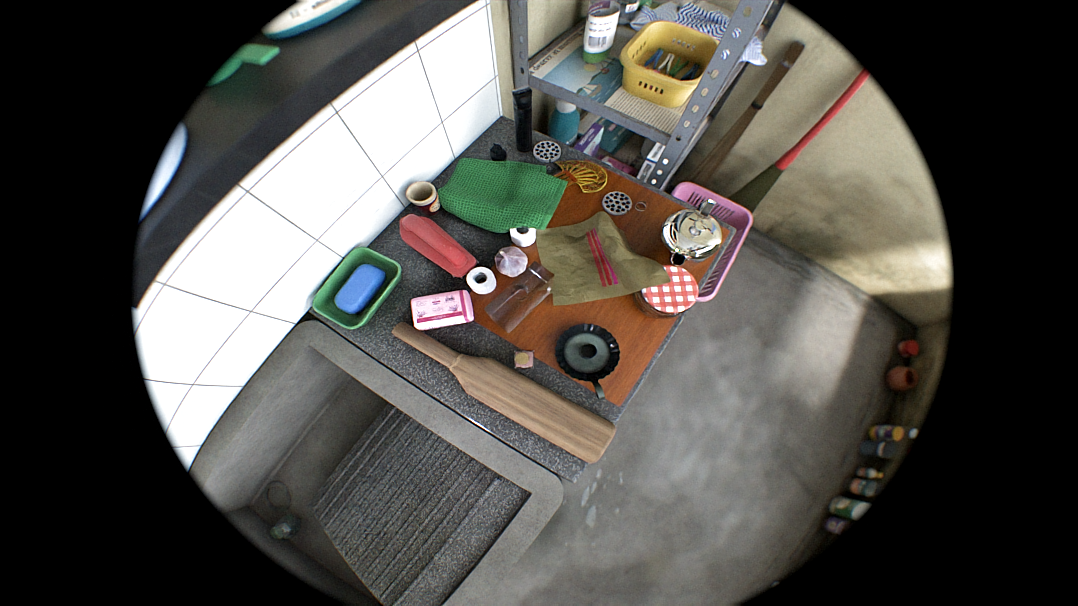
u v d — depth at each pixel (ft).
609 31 2.012
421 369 1.820
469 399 1.777
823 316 4.616
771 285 4.748
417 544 1.661
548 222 1.934
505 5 1.729
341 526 1.847
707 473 3.973
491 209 1.957
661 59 2.265
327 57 0.745
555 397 1.699
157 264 0.643
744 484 3.928
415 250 2.033
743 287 4.732
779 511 3.811
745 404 4.236
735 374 4.356
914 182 2.913
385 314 1.910
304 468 2.298
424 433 2.028
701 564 3.623
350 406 2.451
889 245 3.805
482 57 1.799
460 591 1.477
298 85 0.714
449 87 1.753
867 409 4.203
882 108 2.532
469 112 2.041
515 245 2.048
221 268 1.267
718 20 2.306
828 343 4.495
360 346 1.853
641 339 1.885
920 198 3.001
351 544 1.773
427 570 1.558
